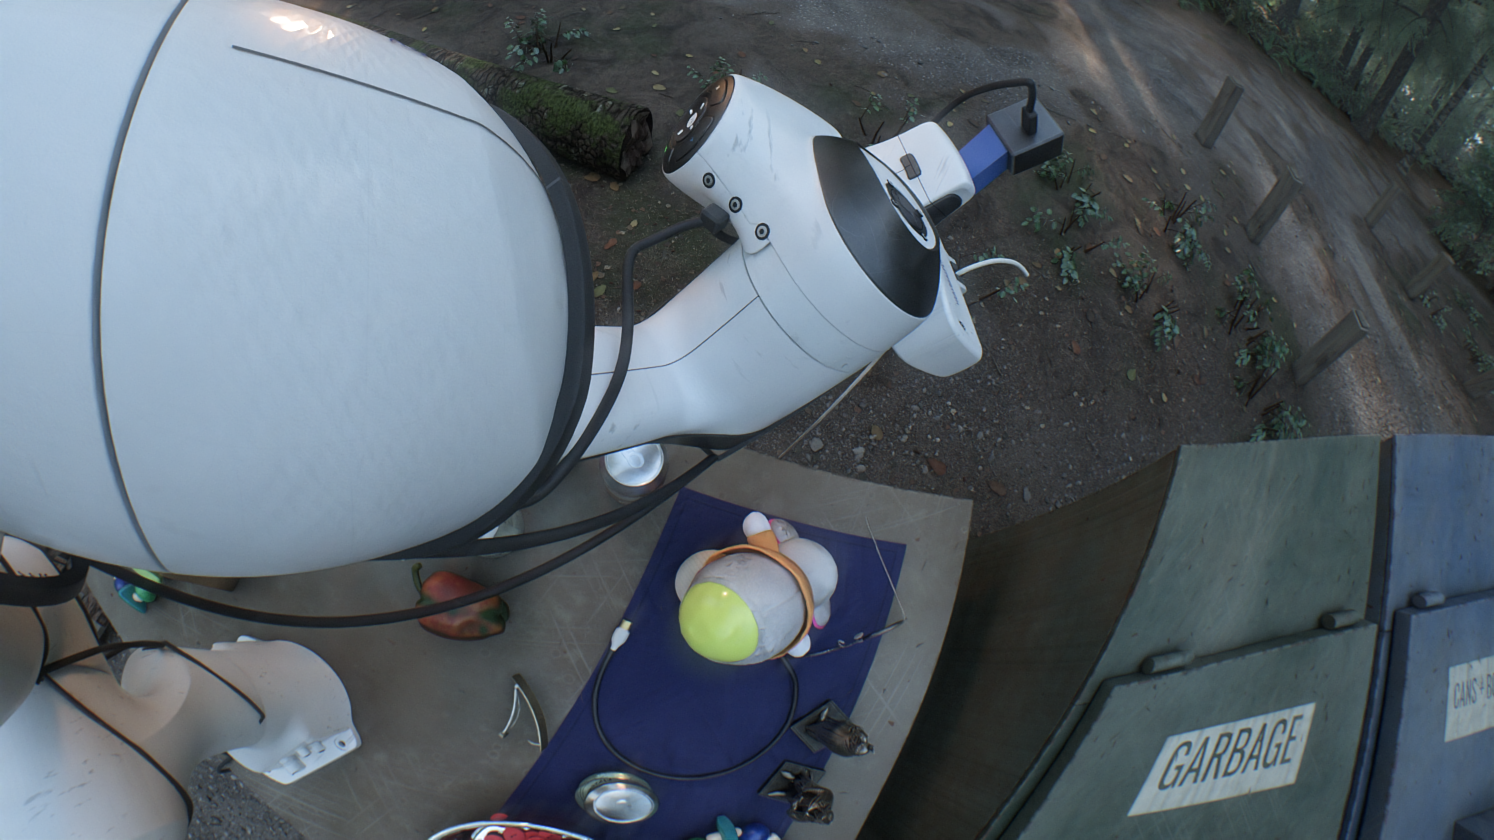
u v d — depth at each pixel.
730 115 0.249
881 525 0.393
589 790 0.160
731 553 0.332
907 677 0.236
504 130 0.086
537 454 0.066
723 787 0.165
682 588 0.345
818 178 0.219
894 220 0.190
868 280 0.179
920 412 1.264
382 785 0.135
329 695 0.212
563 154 2.191
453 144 0.068
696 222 0.239
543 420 0.066
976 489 1.018
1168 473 0.185
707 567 0.308
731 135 0.246
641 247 0.238
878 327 0.182
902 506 0.405
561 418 0.069
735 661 0.230
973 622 0.320
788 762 0.178
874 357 0.198
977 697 0.196
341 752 0.157
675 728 0.236
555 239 0.083
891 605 0.315
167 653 0.112
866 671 0.257
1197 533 0.123
